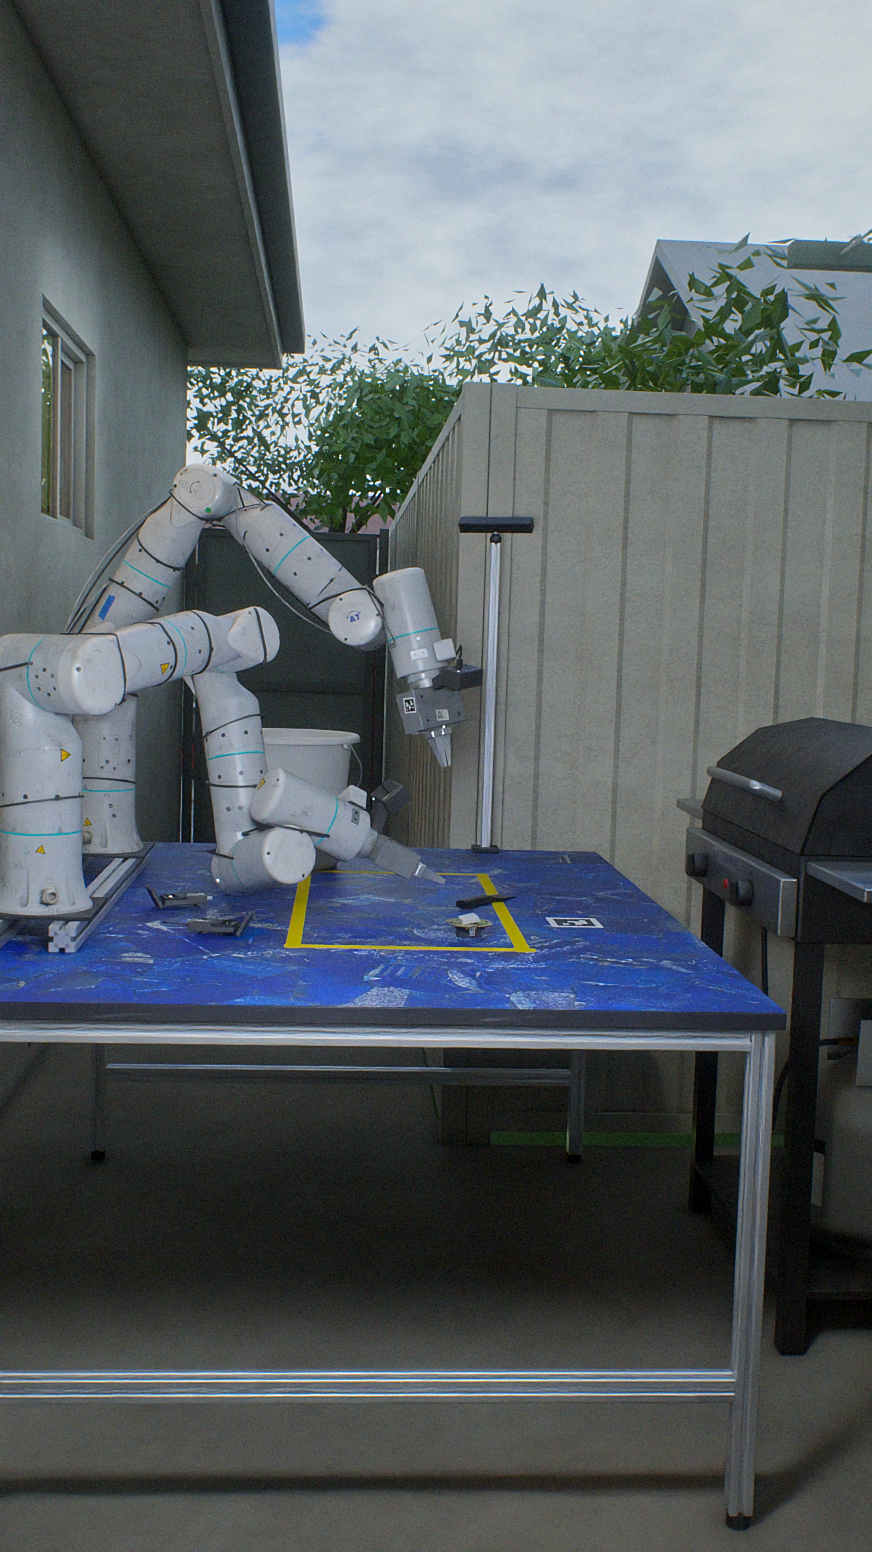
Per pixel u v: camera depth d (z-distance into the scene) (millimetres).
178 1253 3030
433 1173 3525
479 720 3647
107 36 3904
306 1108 3976
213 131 4621
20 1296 2816
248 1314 2770
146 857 3181
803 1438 2397
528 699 3651
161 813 7399
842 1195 2768
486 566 3612
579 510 3628
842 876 2429
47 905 2364
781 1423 2441
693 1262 3064
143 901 2762
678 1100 3766
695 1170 3322
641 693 3677
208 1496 2186
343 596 2836
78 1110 3903
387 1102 4049
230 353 8314
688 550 3645
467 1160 3619
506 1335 2718
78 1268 2945
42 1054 4401
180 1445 2320
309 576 2935
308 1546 2074
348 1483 2230
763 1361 2650
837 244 1899
